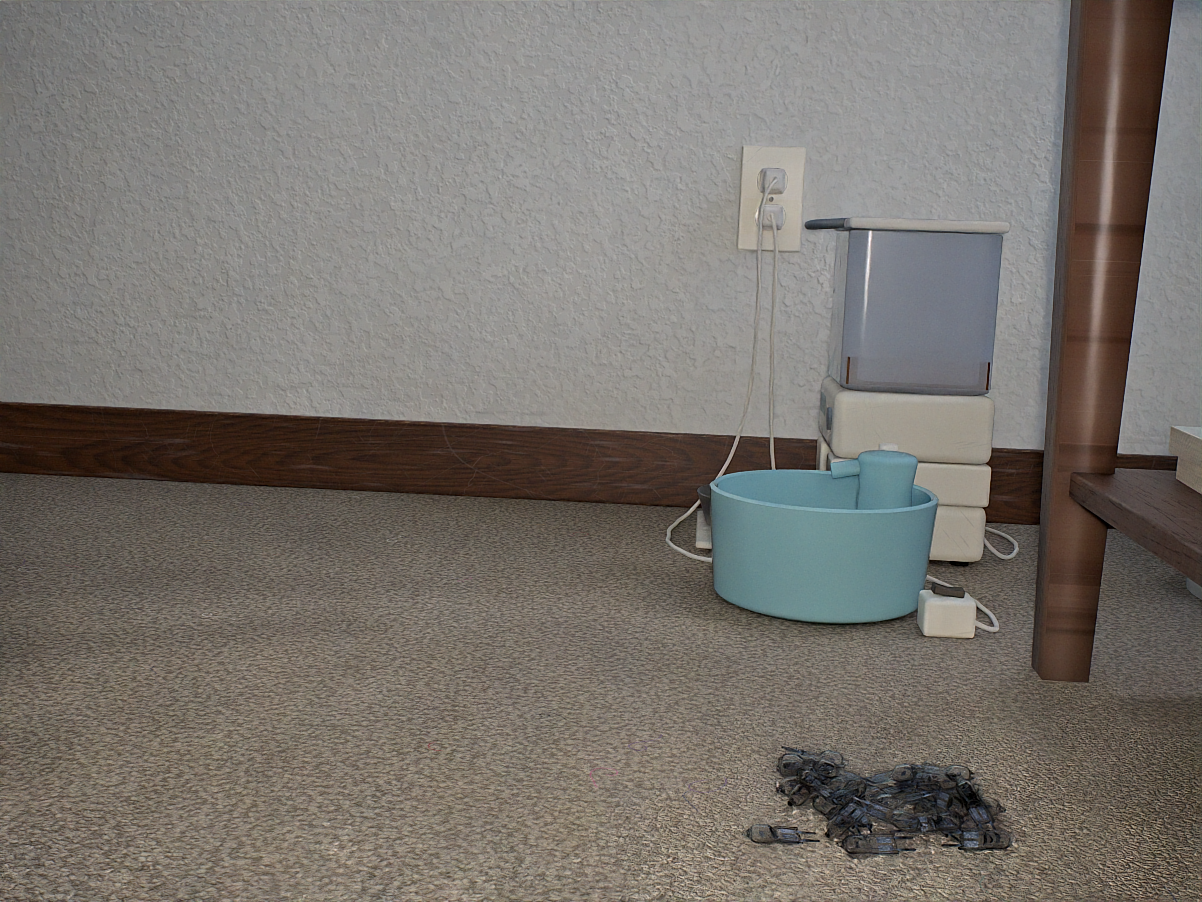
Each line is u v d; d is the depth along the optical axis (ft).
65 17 4.899
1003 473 4.827
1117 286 2.891
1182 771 2.529
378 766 2.414
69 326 5.073
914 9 4.651
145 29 4.882
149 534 4.194
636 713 2.737
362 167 4.891
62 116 4.955
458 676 2.930
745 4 4.695
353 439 5.007
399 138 4.865
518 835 2.152
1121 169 2.849
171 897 1.911
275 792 2.285
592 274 4.881
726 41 4.719
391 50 4.820
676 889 1.990
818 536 3.356
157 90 4.911
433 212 4.895
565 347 4.929
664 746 2.561
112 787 2.281
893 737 2.653
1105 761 2.566
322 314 4.986
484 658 3.064
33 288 5.063
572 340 4.923
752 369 4.664
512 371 4.959
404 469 5.008
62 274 5.045
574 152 4.820
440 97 4.830
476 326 4.945
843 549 3.358
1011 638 3.382
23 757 2.396
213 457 5.063
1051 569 3.008
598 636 3.269
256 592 3.559
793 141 4.751
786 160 4.745
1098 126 2.838
